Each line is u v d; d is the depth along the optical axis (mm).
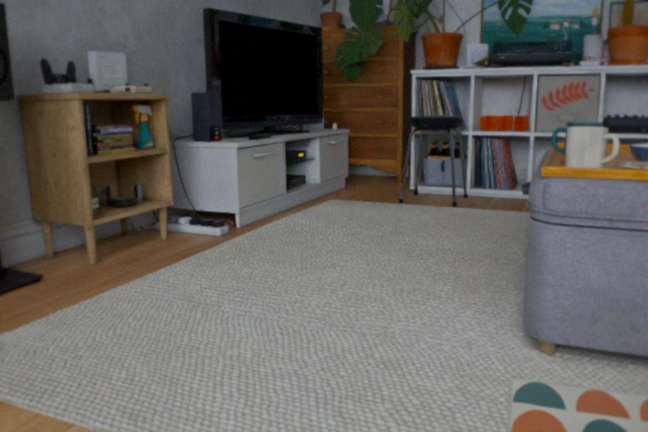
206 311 1551
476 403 1063
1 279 1809
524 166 3687
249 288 1742
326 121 4157
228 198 2606
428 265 1963
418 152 3435
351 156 4161
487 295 1648
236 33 2856
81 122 1907
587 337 1157
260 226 2664
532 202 1194
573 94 3122
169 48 2786
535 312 1207
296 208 3112
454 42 3423
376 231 2505
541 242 1173
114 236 2487
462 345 1315
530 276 1214
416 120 3139
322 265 1975
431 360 1239
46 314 1555
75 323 1467
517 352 1274
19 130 2046
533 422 981
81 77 2293
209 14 2687
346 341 1348
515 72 3221
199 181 2653
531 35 3508
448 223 2653
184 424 999
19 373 1191
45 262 2079
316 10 4330
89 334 1398
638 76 3323
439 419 1007
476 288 1714
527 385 1110
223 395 1103
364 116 4062
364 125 4075
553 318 1179
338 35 4019
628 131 3066
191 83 2971
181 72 2888
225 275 1878
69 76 2073
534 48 3516
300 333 1405
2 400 1092
